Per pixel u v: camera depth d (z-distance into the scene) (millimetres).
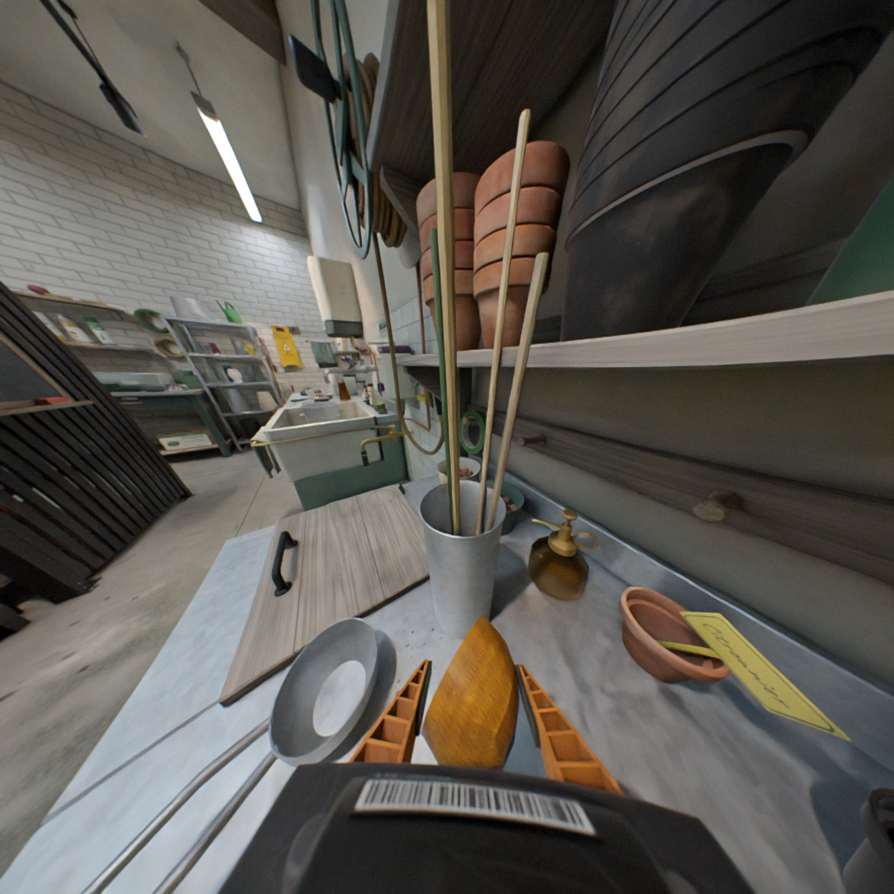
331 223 1671
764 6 121
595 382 345
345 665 263
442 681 101
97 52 1855
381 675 256
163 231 2565
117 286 2549
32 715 932
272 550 405
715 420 254
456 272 330
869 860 174
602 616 306
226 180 2609
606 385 333
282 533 389
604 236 165
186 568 1392
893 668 228
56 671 1030
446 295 107
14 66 2060
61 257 2407
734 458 250
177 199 2553
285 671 266
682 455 282
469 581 228
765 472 238
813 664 234
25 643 1140
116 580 1365
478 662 105
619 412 326
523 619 302
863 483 208
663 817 53
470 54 264
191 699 257
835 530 198
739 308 208
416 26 248
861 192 191
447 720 95
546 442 402
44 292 2381
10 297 1490
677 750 218
